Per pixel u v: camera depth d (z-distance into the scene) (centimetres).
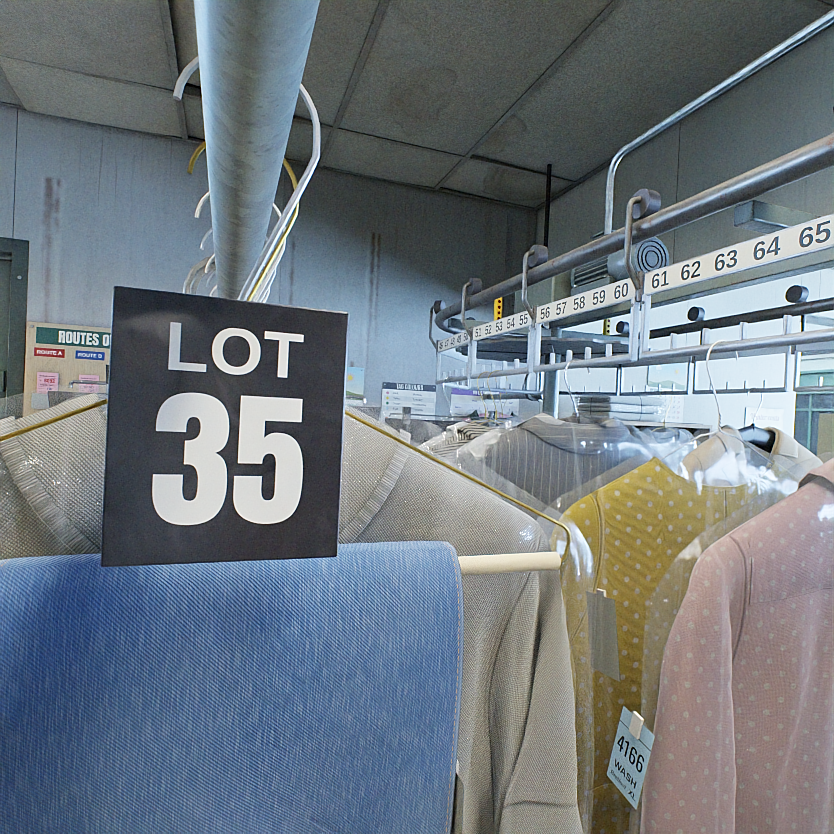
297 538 21.0
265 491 20.6
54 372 225.7
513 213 299.1
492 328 127.5
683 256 203.9
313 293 263.0
